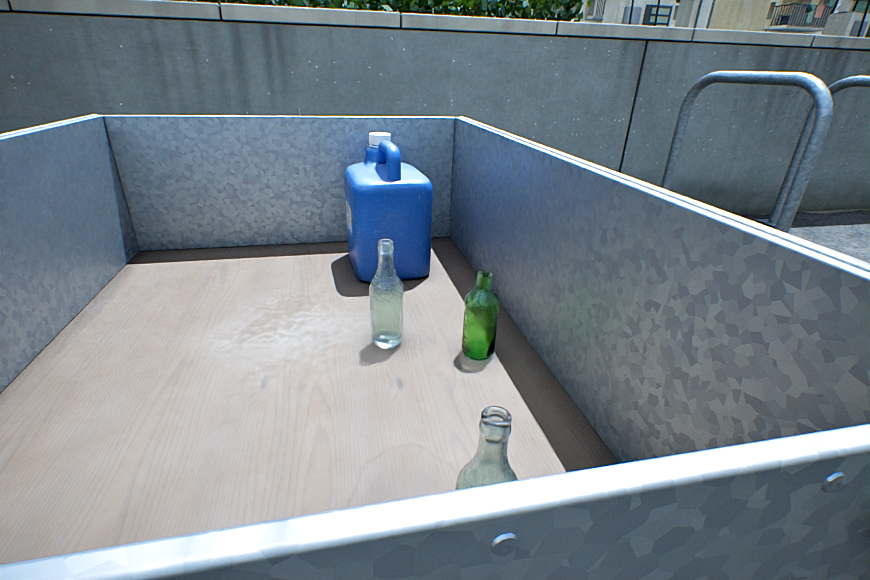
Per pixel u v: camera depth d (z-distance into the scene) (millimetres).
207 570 121
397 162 991
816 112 1637
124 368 764
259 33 1899
